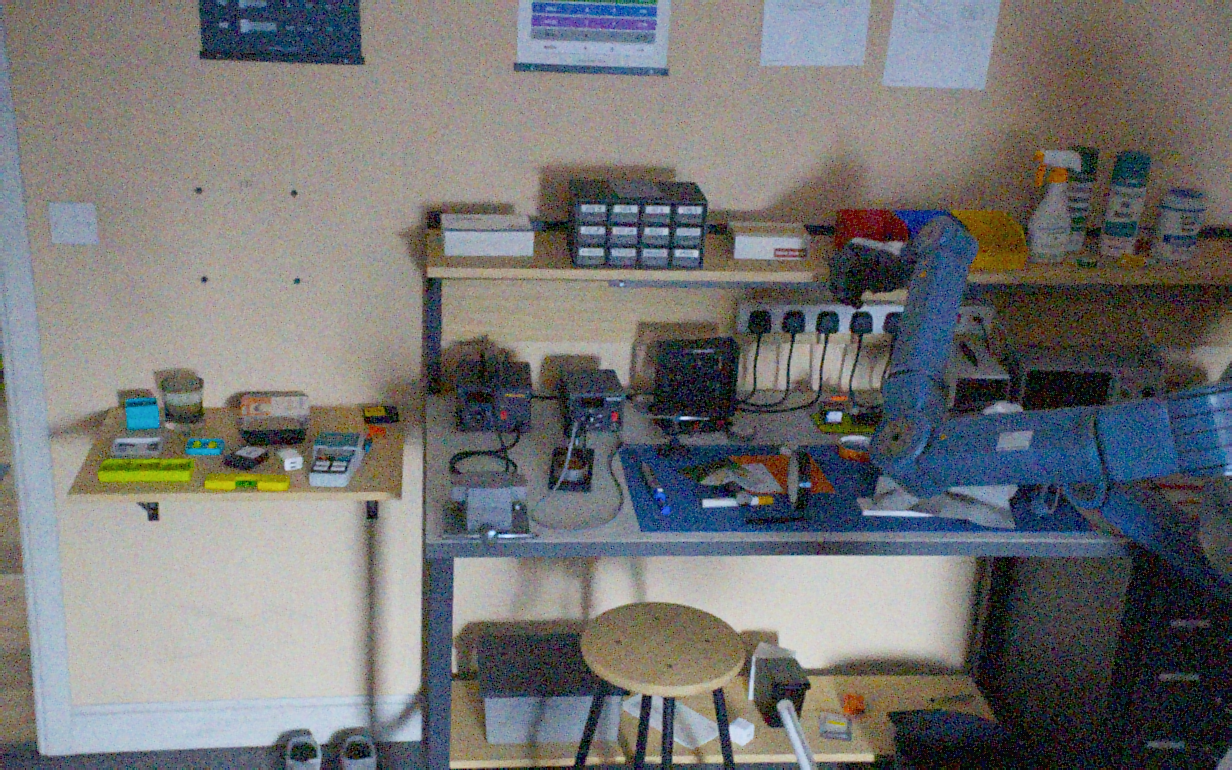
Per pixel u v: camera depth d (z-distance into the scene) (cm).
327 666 353.4
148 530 336.0
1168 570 283.2
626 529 270.9
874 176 321.4
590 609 354.6
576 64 305.9
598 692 291.4
